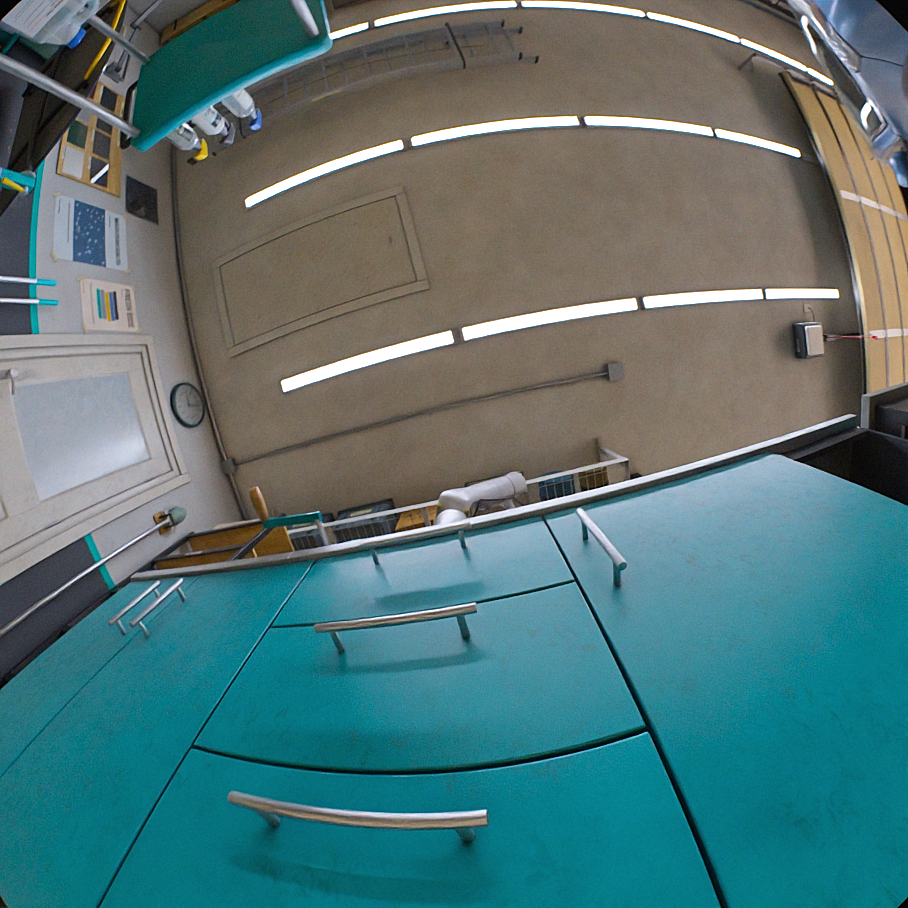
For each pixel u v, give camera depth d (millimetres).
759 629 239
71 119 383
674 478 617
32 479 868
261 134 1696
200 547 1818
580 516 505
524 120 1648
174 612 541
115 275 1367
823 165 1273
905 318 1496
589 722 229
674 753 173
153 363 1721
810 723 130
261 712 298
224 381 2208
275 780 214
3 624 558
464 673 323
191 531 1884
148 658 397
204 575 699
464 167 1801
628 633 310
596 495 631
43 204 725
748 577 309
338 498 2407
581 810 158
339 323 2100
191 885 96
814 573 259
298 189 1845
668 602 330
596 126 1634
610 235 1885
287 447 2308
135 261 1523
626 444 2248
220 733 265
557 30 1362
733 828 98
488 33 1335
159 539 1601
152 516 1586
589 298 2010
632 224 1850
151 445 1683
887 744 68
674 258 1891
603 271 1956
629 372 2122
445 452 2301
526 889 112
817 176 1459
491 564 519
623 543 471
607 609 355
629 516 539
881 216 1233
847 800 61
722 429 2188
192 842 135
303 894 112
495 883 120
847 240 1449
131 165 1290
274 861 136
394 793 201
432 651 365
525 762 216
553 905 97
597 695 253
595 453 2271
